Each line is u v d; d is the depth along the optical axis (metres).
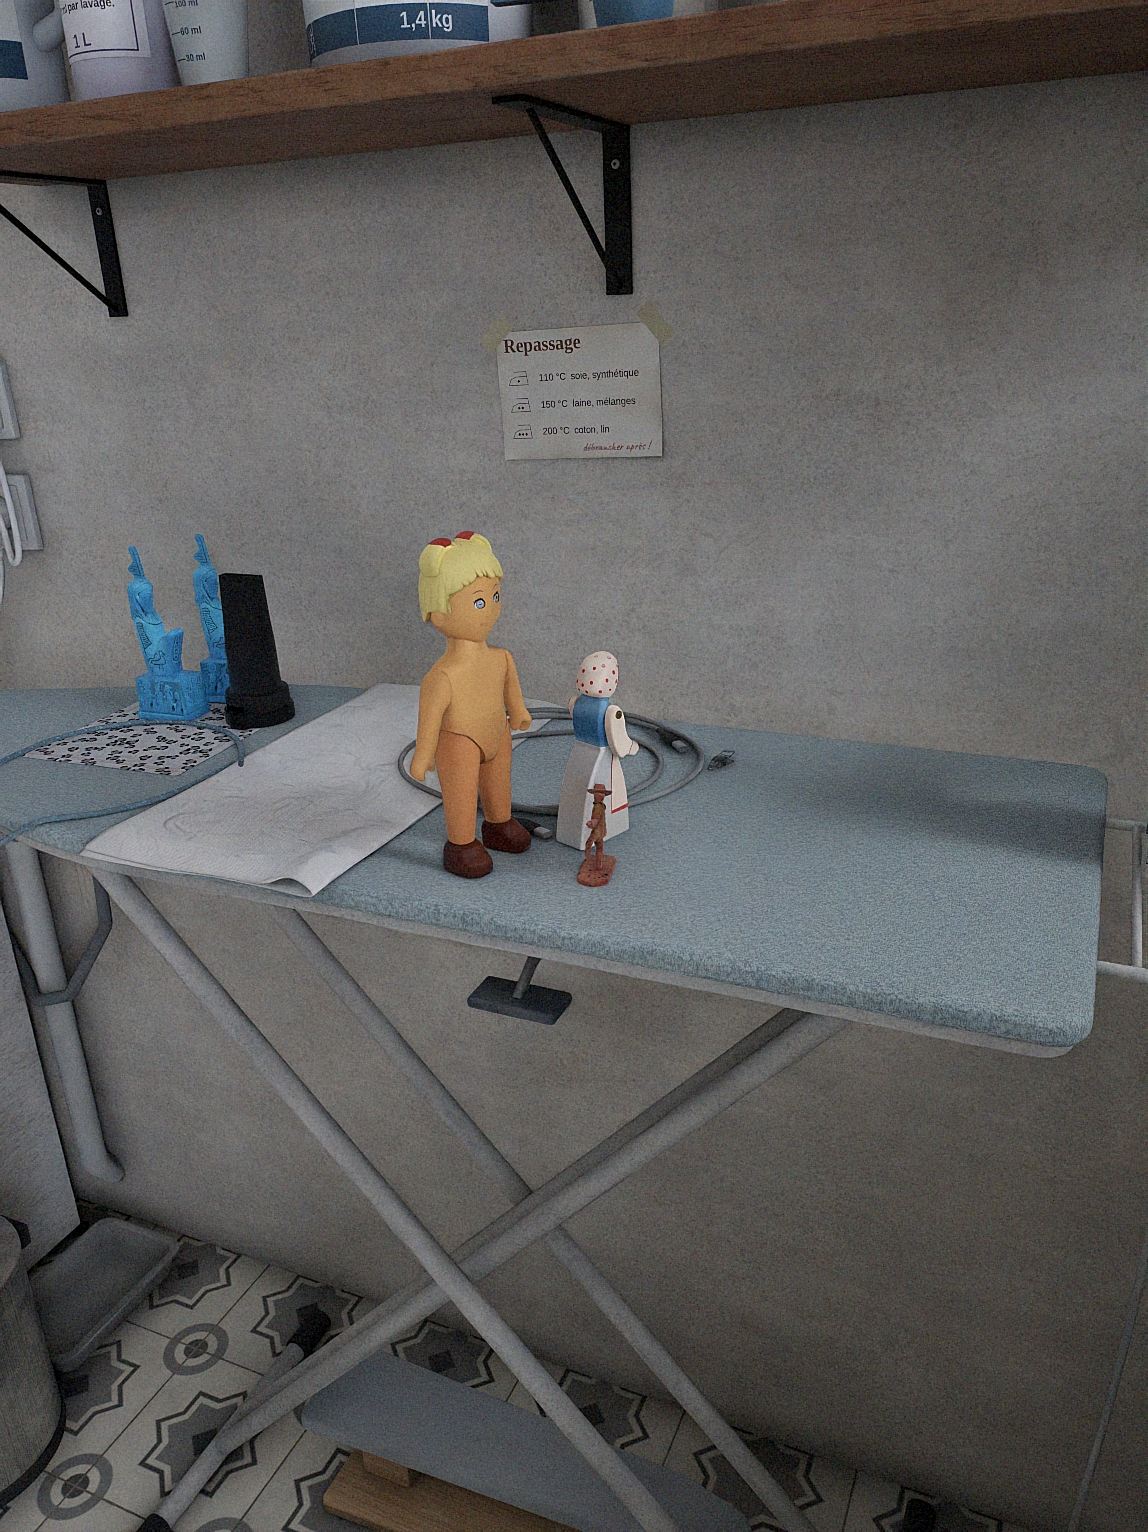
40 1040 1.647
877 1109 1.121
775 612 0.988
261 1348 1.482
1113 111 0.773
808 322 0.896
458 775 0.720
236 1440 1.299
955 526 0.905
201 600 1.065
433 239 0.996
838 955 0.635
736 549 0.983
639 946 0.658
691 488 0.980
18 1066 1.540
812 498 0.942
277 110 0.778
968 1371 1.187
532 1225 0.986
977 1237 1.126
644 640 1.047
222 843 0.792
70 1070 1.569
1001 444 0.871
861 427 0.908
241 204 1.058
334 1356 1.178
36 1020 1.634
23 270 1.184
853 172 0.848
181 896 1.420
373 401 1.074
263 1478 1.316
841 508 0.936
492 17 0.772
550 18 0.895
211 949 1.432
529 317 0.985
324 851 0.763
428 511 1.091
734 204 0.888
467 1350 1.466
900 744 0.984
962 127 0.811
